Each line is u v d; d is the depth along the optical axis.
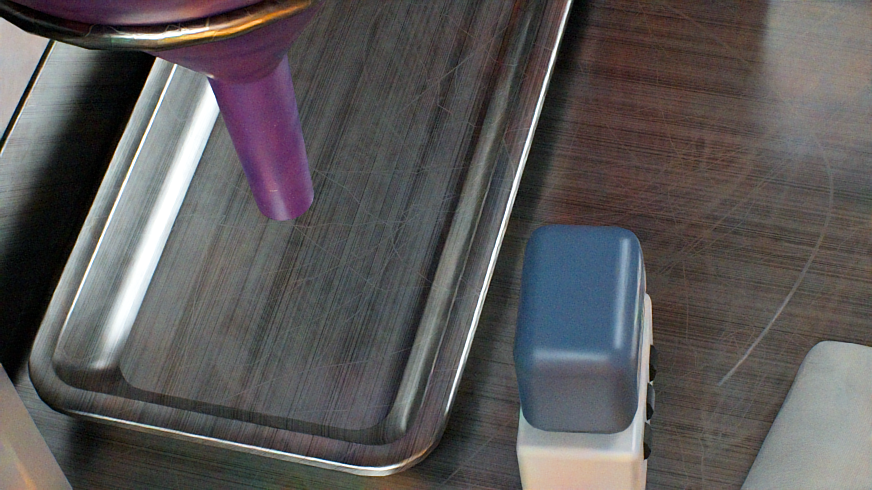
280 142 0.519
